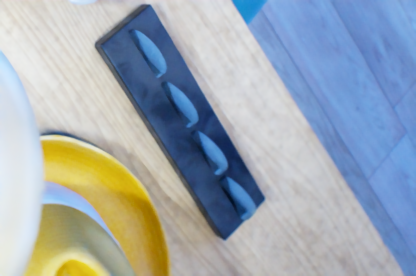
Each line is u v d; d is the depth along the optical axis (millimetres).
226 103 561
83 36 498
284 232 600
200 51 545
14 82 116
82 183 506
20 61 478
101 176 509
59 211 439
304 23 1575
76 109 501
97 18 502
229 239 574
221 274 573
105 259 417
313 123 1613
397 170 1755
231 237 575
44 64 487
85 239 410
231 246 576
